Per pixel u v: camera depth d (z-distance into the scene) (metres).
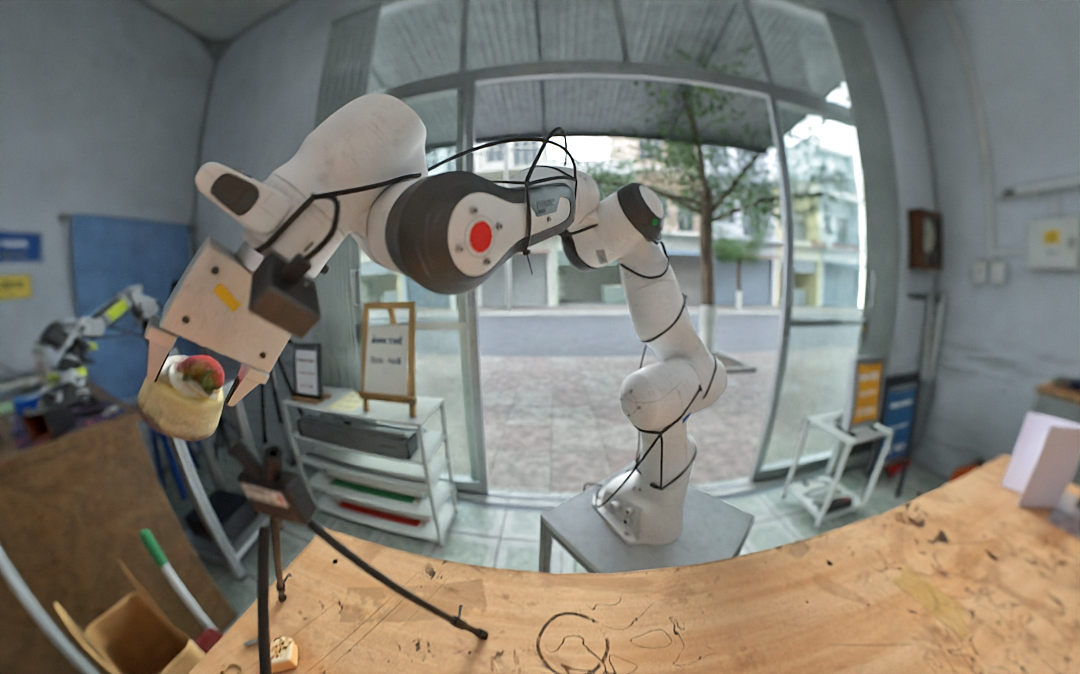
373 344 1.106
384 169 0.216
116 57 0.588
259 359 0.199
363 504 1.249
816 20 0.845
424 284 0.213
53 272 0.558
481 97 2.350
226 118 1.333
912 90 0.695
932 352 0.873
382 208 0.219
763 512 1.061
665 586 0.239
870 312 0.990
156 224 1.137
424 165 0.264
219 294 0.156
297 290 0.151
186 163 1.313
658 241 0.468
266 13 1.149
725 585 0.218
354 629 0.189
